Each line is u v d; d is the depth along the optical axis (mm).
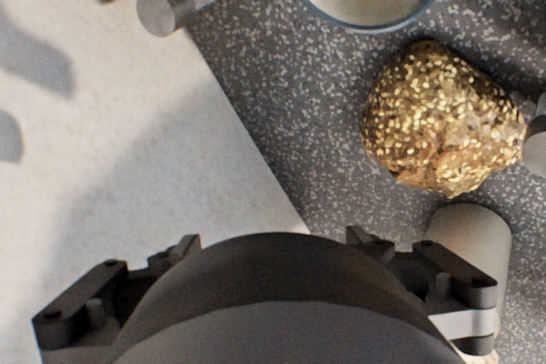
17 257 189
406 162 299
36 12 194
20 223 191
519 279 419
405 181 329
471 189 340
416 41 281
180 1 227
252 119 350
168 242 285
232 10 285
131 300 144
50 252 207
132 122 260
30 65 194
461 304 147
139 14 226
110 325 113
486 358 483
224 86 332
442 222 353
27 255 194
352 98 320
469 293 142
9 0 178
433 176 309
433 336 68
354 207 397
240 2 280
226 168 339
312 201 402
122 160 254
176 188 294
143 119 268
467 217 351
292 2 275
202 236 313
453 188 329
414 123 278
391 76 275
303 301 59
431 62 265
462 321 142
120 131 252
